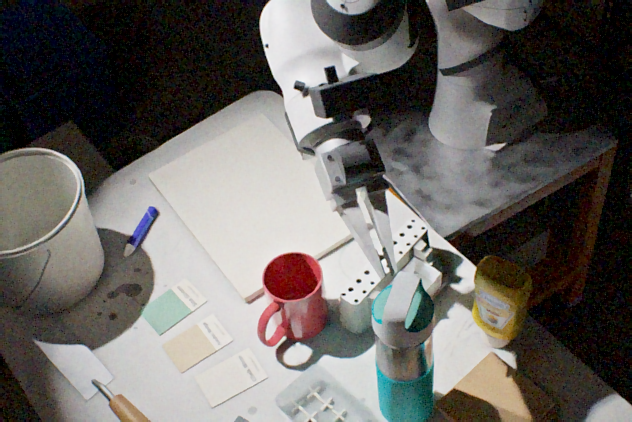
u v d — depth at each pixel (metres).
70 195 1.325
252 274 1.289
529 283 1.077
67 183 1.304
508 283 1.077
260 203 1.372
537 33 2.681
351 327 1.217
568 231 2.205
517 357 1.175
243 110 1.523
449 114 1.573
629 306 2.051
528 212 1.850
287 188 1.385
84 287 1.290
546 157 1.576
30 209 1.355
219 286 1.297
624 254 2.144
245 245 1.323
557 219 2.232
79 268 1.258
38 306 1.271
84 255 1.257
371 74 0.919
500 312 1.116
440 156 1.602
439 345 1.199
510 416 1.093
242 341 1.234
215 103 2.622
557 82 2.540
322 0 0.928
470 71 1.480
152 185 1.435
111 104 2.485
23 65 2.668
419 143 1.627
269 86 2.645
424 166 1.591
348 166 0.978
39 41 2.659
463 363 1.178
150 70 2.747
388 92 1.719
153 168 1.458
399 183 1.572
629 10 2.561
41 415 1.189
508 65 1.612
